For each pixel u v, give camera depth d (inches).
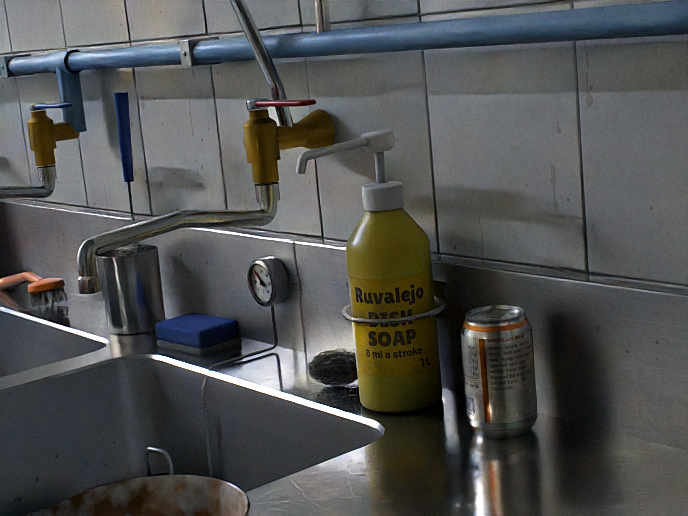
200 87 61.56
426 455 42.63
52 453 57.85
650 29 37.49
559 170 43.95
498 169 46.33
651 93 40.12
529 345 43.03
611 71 41.21
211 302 63.08
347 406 48.85
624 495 37.60
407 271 46.19
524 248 46.10
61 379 57.93
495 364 42.60
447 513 37.57
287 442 51.56
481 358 42.75
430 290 47.16
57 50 73.22
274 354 57.60
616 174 41.94
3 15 78.20
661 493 37.47
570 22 39.79
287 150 56.83
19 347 72.75
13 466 56.63
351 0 51.04
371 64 50.87
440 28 44.62
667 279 41.14
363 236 46.50
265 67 52.13
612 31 38.62
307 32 51.43
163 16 62.97
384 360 46.84
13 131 80.60
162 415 59.89
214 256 61.92
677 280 40.82
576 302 43.26
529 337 43.01
